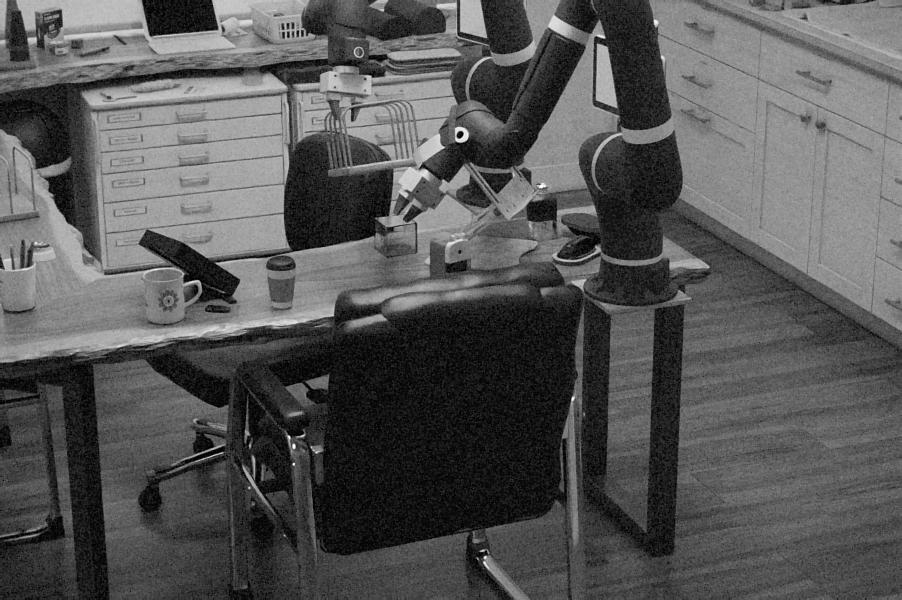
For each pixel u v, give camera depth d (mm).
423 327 3805
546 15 7415
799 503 5112
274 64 6874
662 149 3980
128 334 4158
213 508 5094
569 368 4011
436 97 6811
